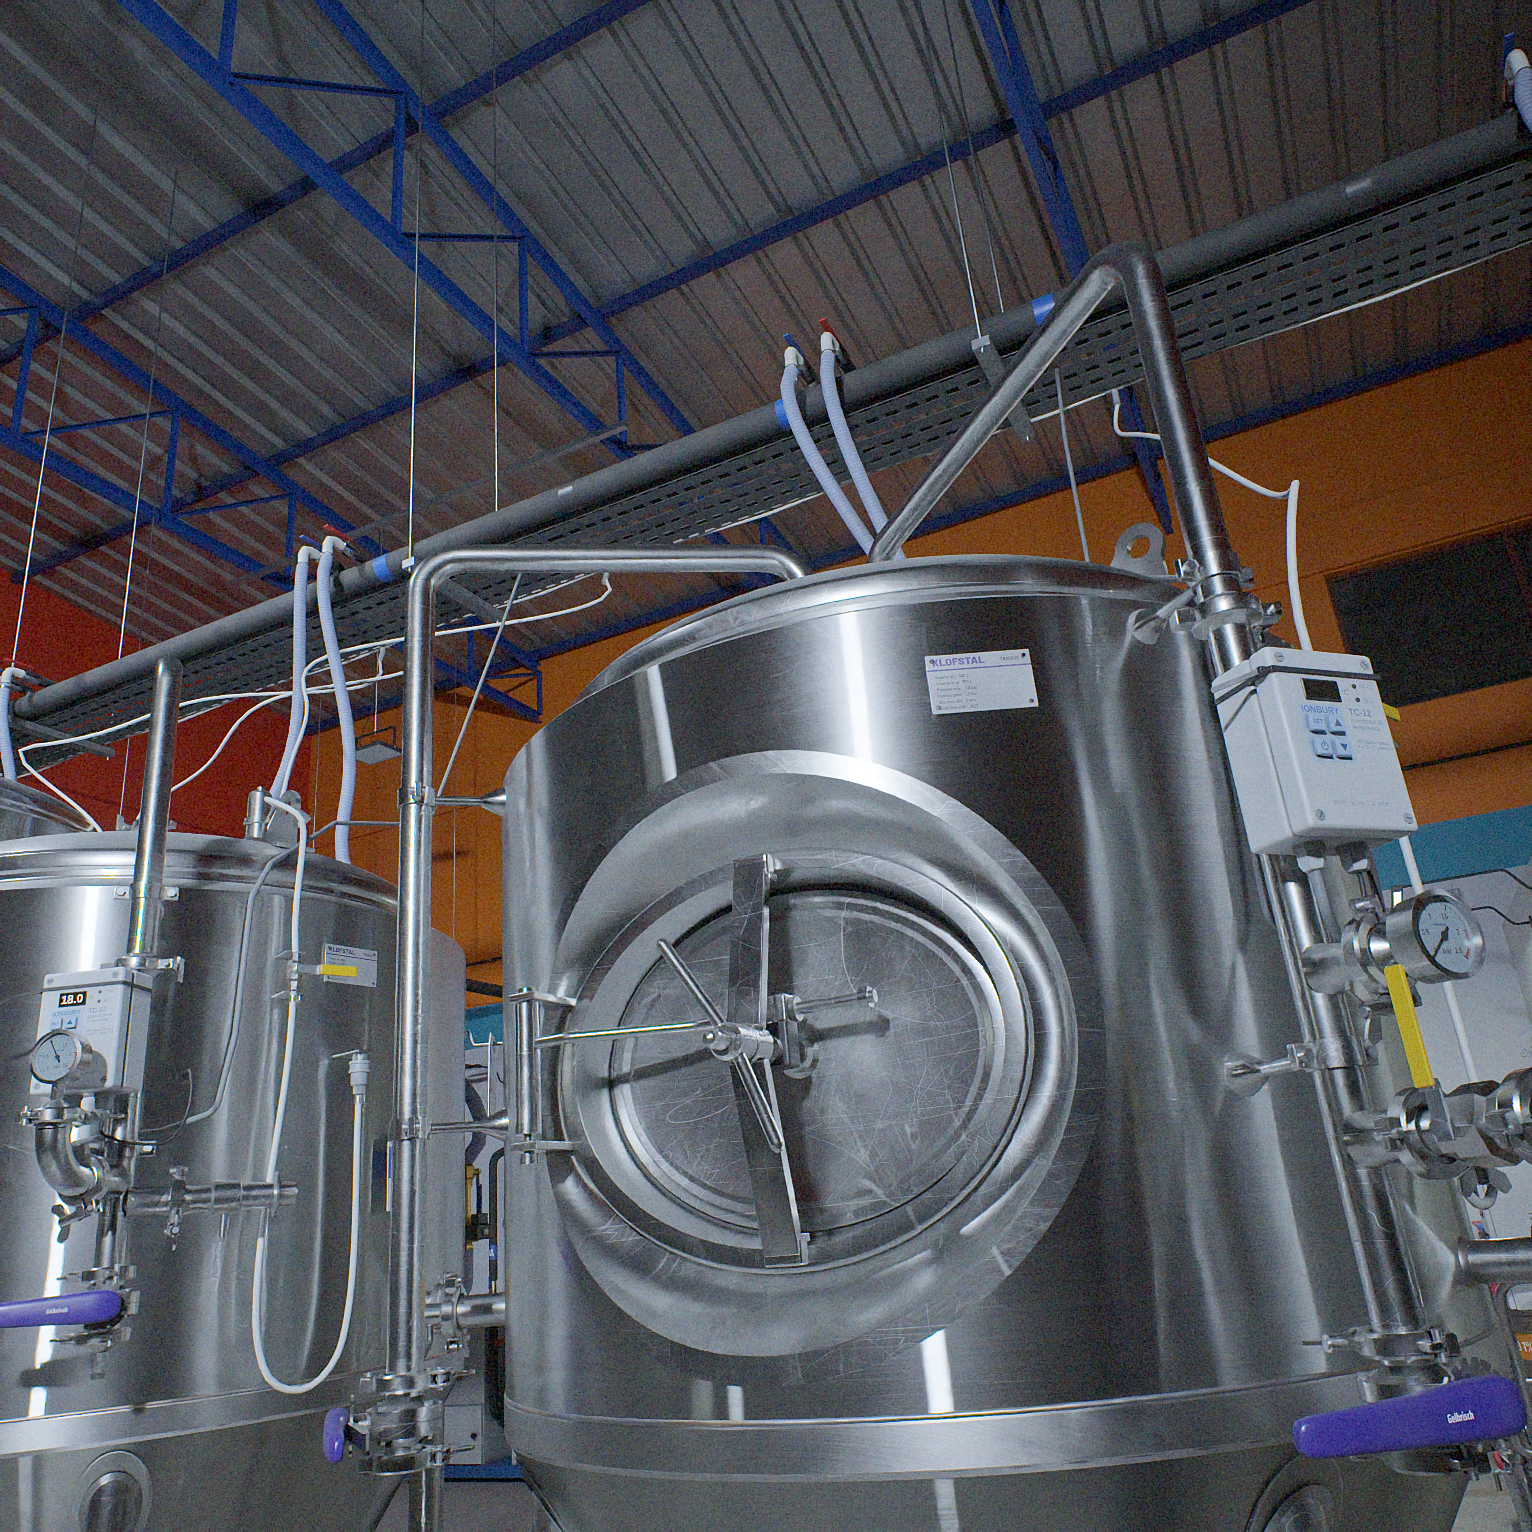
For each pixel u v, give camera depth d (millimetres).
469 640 9531
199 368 7284
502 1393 7891
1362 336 7426
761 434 2866
